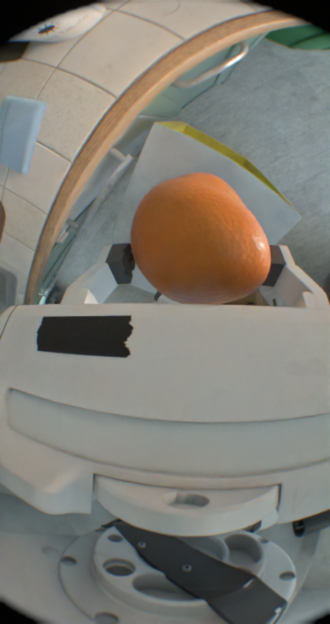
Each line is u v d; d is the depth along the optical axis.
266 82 0.349
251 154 0.714
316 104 0.352
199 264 0.075
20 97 0.065
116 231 0.461
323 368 0.050
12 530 0.687
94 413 0.053
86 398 0.053
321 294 0.072
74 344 0.061
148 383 0.054
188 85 0.122
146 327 0.062
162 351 0.058
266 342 0.056
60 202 0.217
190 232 0.068
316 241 1.063
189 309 0.065
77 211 0.517
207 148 0.274
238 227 0.064
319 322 0.057
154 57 0.064
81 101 0.102
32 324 0.067
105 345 0.060
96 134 0.142
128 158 0.310
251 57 0.239
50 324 0.065
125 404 0.051
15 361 0.060
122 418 0.052
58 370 0.057
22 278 0.364
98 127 0.134
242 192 0.343
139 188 0.360
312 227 0.986
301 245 1.124
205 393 0.051
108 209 1.081
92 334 0.062
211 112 0.558
